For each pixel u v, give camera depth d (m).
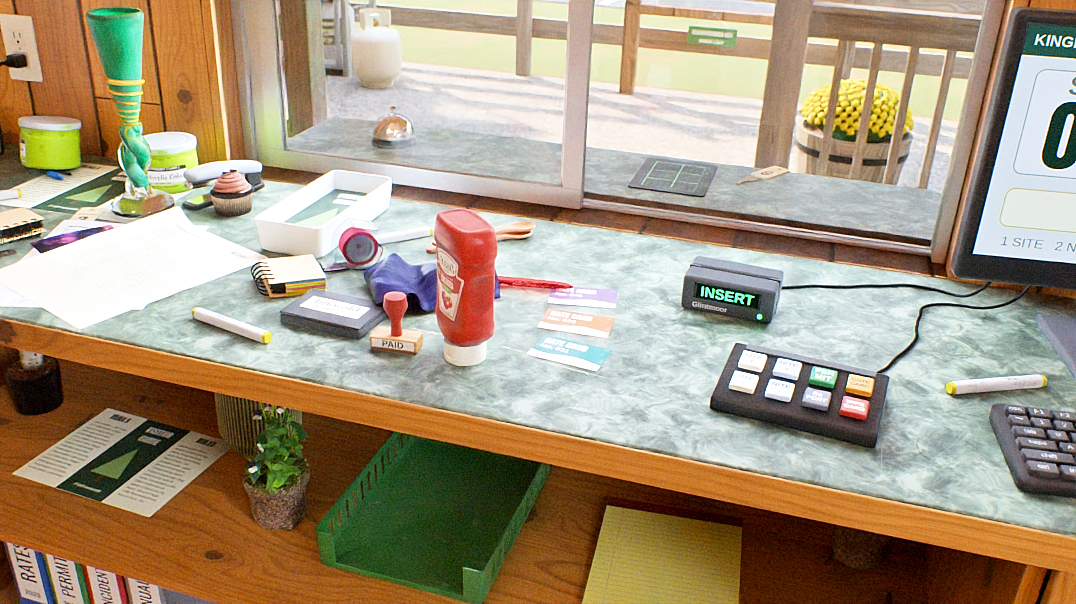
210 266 1.284
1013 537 0.849
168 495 1.492
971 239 1.094
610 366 1.078
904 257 1.398
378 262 1.230
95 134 1.685
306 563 1.366
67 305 1.165
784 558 1.411
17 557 1.622
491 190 1.554
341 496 1.404
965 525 0.859
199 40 1.542
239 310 1.171
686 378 1.060
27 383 1.648
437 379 1.039
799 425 0.967
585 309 1.207
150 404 1.727
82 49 1.619
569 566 1.380
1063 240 1.075
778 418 0.974
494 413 0.982
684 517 1.477
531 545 1.419
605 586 1.334
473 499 1.506
